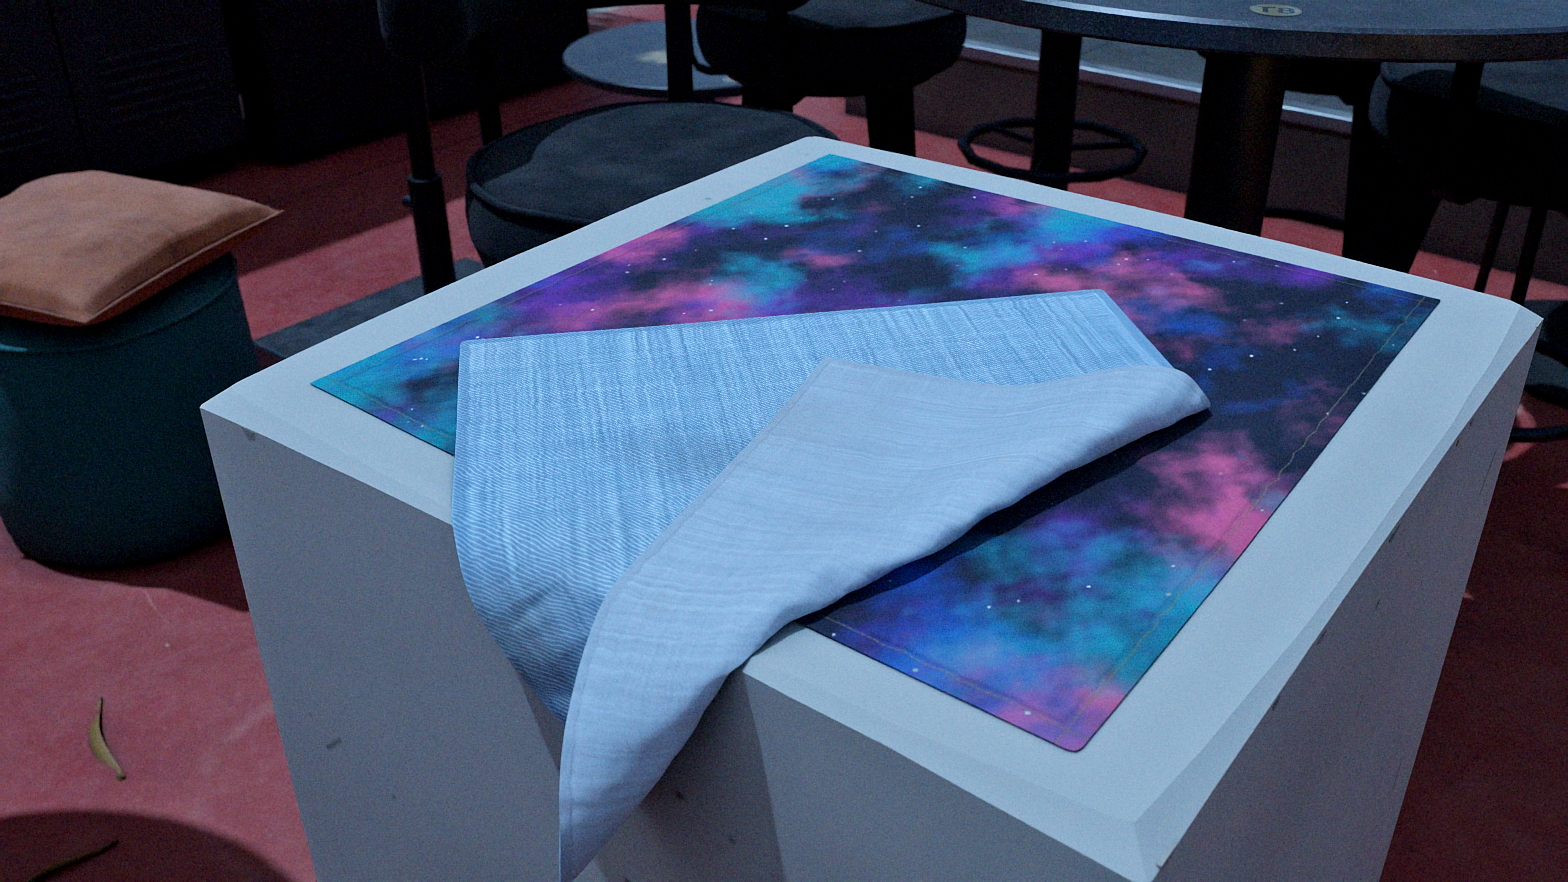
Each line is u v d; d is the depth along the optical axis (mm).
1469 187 1682
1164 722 472
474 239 1452
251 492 689
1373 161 2150
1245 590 535
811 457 616
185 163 3440
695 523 570
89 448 1922
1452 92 1617
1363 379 680
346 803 774
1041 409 630
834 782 496
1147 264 803
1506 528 2100
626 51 2878
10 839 1583
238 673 1833
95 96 3158
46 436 1910
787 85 2008
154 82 3253
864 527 556
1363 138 2155
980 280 785
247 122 3556
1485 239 2924
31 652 1873
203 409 685
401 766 711
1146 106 3299
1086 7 968
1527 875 1520
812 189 912
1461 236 2953
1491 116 1611
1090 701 480
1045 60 2593
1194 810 446
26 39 3004
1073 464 589
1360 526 572
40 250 1831
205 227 1969
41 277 1802
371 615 663
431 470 616
